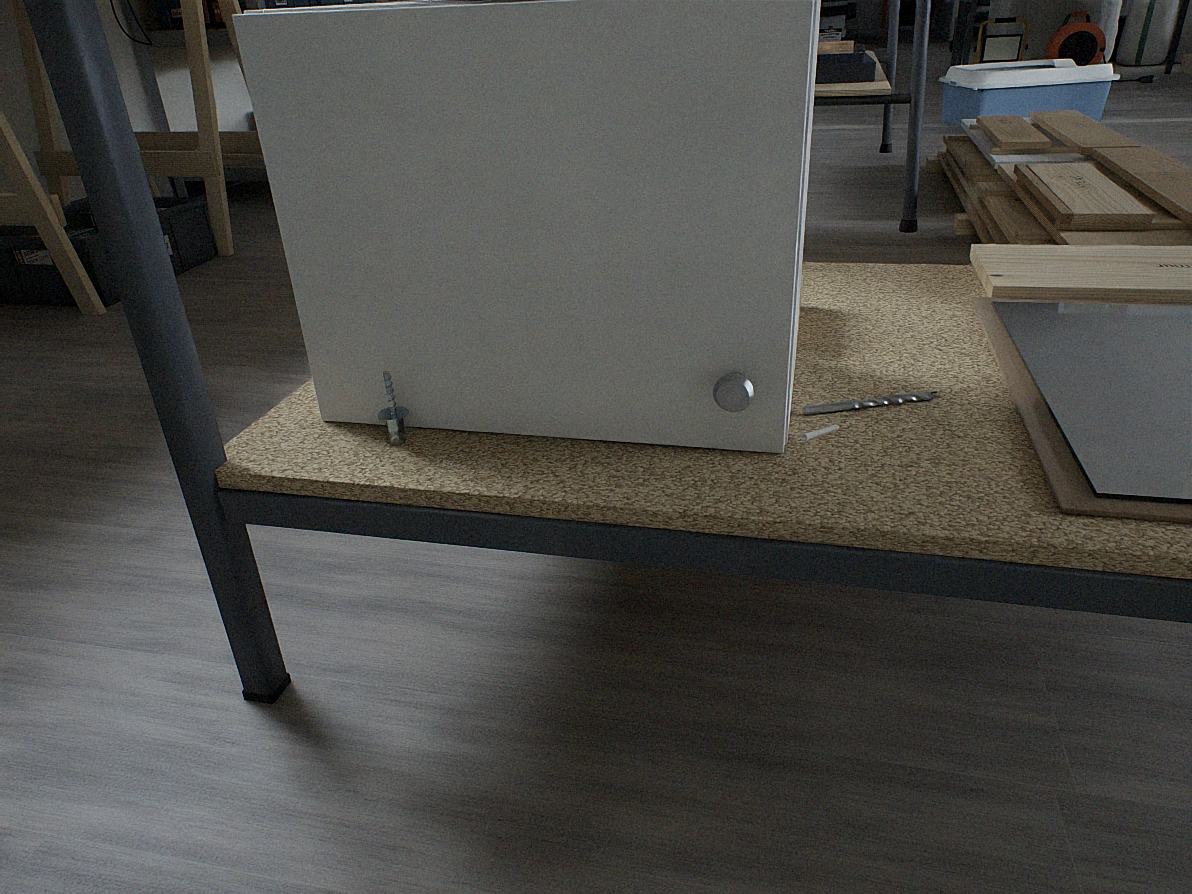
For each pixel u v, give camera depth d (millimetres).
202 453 671
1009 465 637
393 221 650
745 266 603
